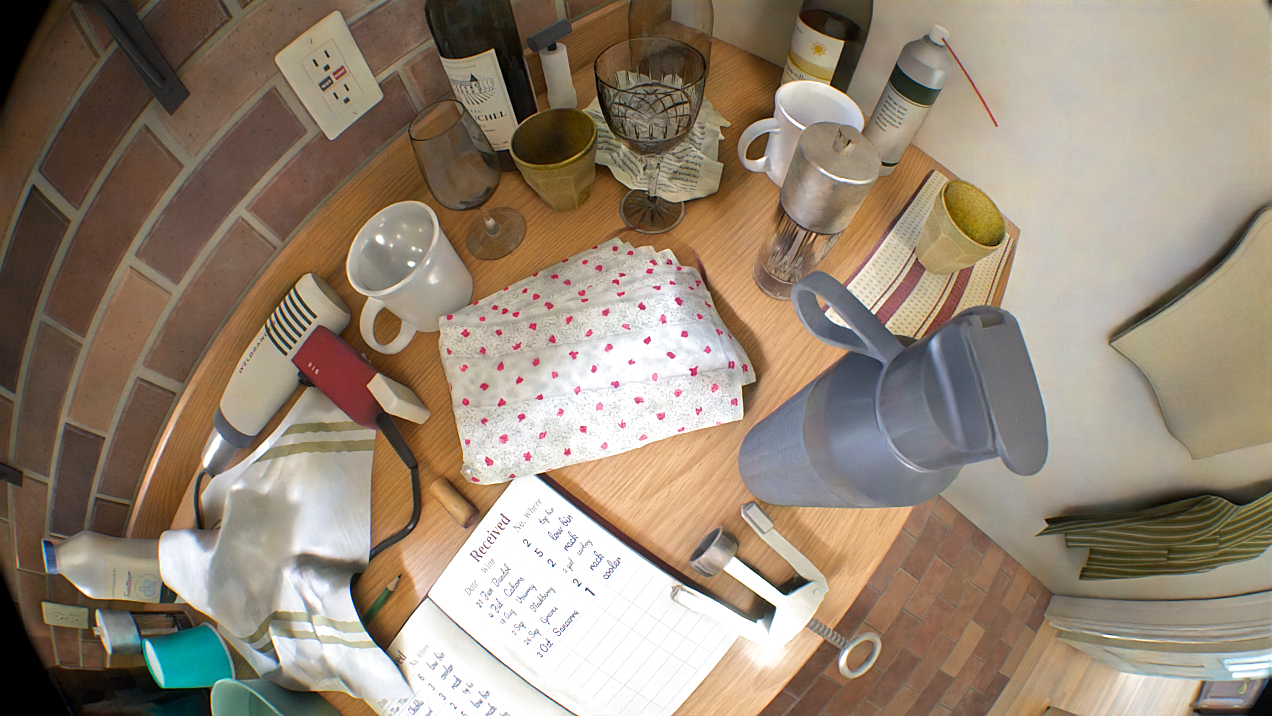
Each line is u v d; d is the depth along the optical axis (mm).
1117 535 491
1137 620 497
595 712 242
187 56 124
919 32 340
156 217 174
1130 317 340
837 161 230
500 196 421
